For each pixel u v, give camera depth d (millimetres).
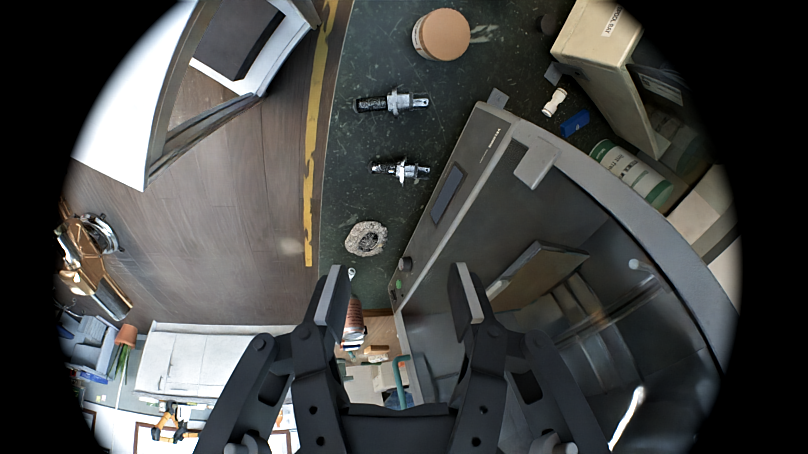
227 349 1798
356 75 179
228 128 669
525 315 556
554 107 219
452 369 422
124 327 1444
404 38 154
